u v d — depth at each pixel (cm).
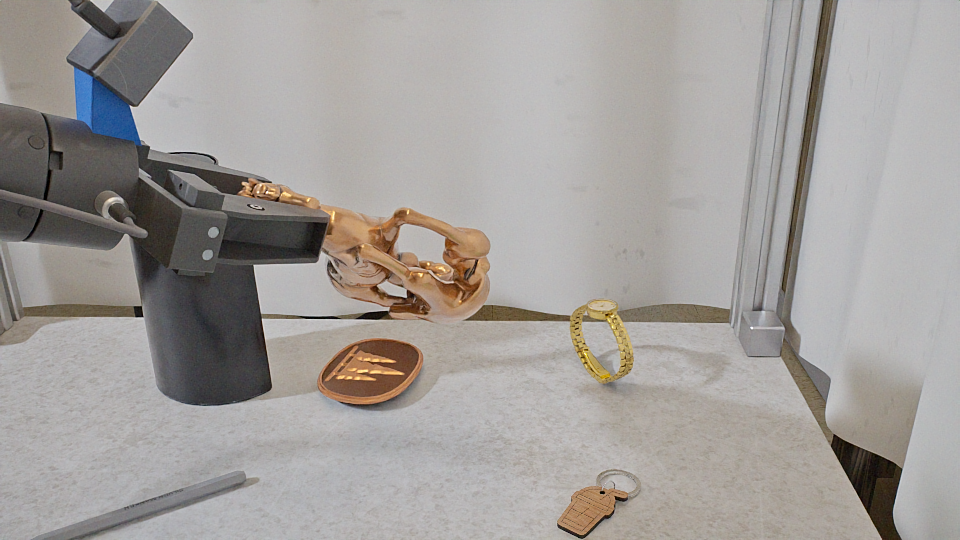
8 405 63.6
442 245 75.3
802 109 64.1
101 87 37.6
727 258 75.2
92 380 66.7
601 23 66.2
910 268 52.2
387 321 75.3
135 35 37.1
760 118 65.3
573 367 68.0
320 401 63.8
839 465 56.5
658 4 67.0
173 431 60.5
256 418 61.9
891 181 51.8
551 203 72.3
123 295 77.9
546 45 67.2
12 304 75.0
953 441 45.0
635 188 72.6
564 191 71.6
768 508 52.7
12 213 35.7
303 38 67.0
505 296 77.4
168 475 56.0
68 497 54.1
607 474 55.6
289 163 70.9
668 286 77.3
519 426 60.8
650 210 73.9
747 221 68.7
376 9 67.1
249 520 52.0
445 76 69.5
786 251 247.0
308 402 63.7
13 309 75.2
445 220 74.4
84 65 37.7
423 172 72.5
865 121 58.4
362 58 68.4
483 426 60.8
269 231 43.3
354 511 52.7
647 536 50.6
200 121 69.8
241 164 71.2
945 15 46.8
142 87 38.0
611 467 56.5
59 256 76.9
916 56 48.9
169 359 62.3
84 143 37.5
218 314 60.3
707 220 74.4
